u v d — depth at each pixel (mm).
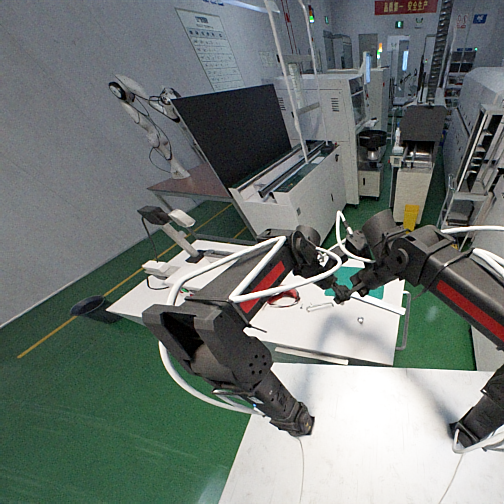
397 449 471
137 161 2706
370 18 6663
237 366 195
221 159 1745
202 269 203
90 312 1790
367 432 493
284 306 782
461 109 3578
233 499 420
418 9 6343
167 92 1900
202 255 814
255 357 226
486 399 269
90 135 2285
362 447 474
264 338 705
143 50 2581
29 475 1253
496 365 1285
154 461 1290
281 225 2029
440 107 2244
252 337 217
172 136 3038
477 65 7047
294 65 1726
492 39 6541
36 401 1526
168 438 1368
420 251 212
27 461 1297
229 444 1344
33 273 2080
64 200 2189
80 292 2246
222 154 1745
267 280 251
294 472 446
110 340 1855
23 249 2002
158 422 1430
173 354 194
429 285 235
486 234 1805
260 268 204
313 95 2285
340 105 2312
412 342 1811
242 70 3966
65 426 1420
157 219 644
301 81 2206
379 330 721
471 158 1581
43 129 1996
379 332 716
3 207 1867
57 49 1995
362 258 332
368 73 2645
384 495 421
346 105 2302
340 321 747
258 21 4125
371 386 562
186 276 194
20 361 1733
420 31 6685
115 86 1616
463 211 2071
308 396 547
